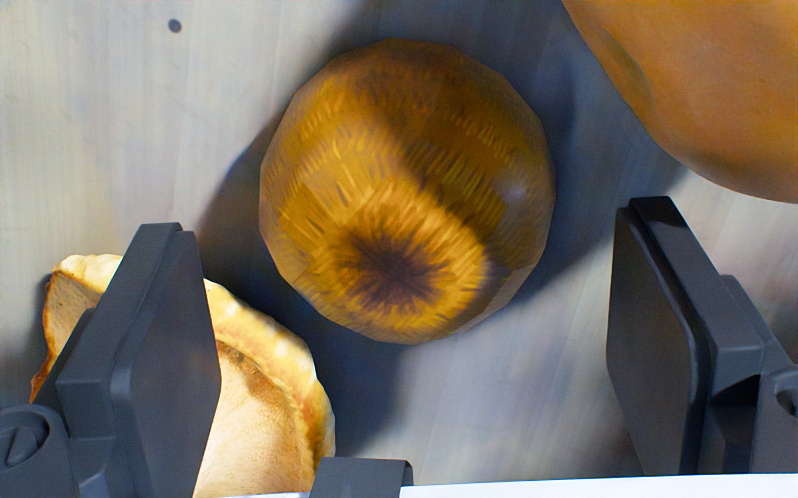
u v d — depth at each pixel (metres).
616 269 0.131
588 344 0.190
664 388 0.109
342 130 0.143
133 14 0.162
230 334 0.172
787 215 0.170
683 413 0.101
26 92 0.172
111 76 0.169
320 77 0.158
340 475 0.063
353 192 0.141
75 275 0.172
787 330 0.183
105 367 0.097
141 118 0.173
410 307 0.149
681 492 0.061
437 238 0.142
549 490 0.061
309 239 0.147
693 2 0.093
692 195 0.170
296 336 0.180
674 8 0.096
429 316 0.151
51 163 0.180
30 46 0.168
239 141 0.173
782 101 0.097
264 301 0.192
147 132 0.174
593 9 0.110
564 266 0.181
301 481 0.187
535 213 0.151
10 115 0.175
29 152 0.179
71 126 0.175
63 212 0.185
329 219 0.143
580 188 0.171
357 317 0.154
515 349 0.192
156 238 0.123
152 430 0.106
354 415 0.206
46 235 0.189
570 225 0.176
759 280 0.178
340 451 0.212
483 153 0.143
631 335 0.124
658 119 0.116
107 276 0.168
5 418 0.096
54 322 0.191
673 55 0.101
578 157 0.168
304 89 0.161
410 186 0.140
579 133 0.166
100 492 0.095
